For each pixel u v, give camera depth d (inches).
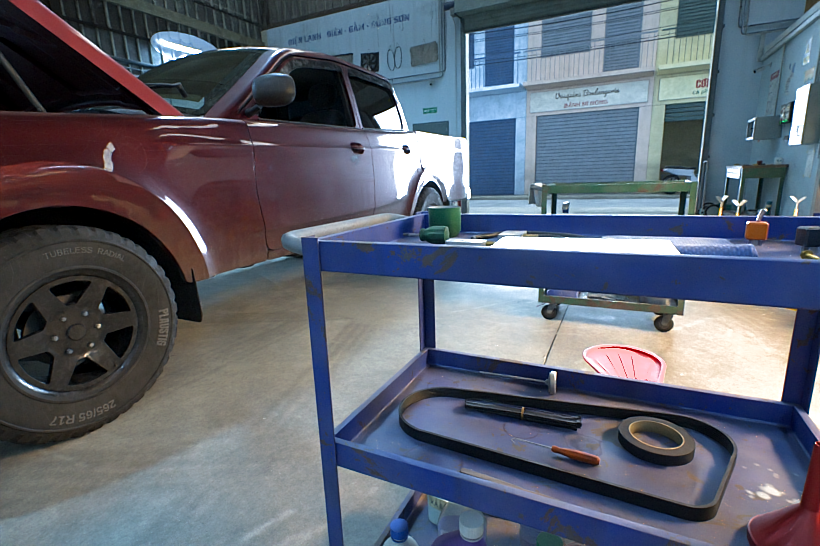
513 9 331.22
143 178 67.64
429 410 33.14
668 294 17.08
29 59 79.25
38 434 56.64
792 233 27.23
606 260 17.81
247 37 418.08
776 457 26.44
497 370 38.29
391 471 25.51
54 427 58.12
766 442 27.89
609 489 23.64
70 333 60.66
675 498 23.49
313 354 26.04
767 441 27.99
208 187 79.00
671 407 32.33
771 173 223.62
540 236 30.61
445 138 184.05
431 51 368.12
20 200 53.37
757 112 281.70
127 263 65.38
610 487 23.59
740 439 28.29
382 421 31.89
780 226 27.42
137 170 67.00
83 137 60.82
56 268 57.44
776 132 235.56
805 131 188.28
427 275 21.63
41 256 55.52
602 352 48.24
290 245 25.93
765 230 25.67
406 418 32.17
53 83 84.36
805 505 19.12
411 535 37.36
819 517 18.85
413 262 21.83
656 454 26.07
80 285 74.20
